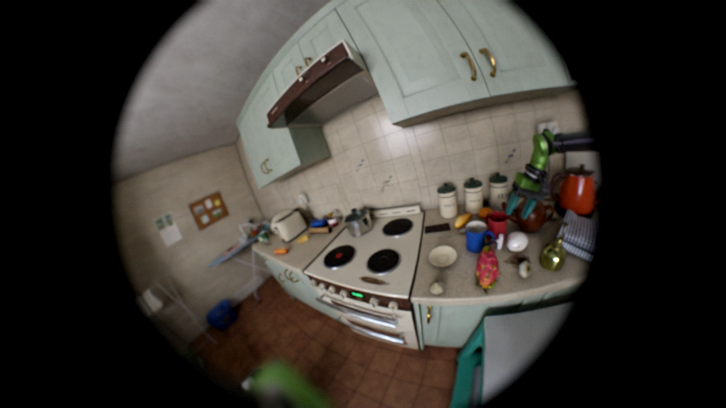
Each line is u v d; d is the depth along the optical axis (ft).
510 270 0.766
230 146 5.875
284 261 2.594
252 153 3.451
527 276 0.561
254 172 3.752
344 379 1.553
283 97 1.652
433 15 0.707
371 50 1.254
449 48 0.860
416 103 1.336
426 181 2.536
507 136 1.459
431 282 1.201
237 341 2.454
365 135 2.777
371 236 2.608
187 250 3.320
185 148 3.304
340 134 3.031
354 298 1.707
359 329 1.867
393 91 1.393
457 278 1.082
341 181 3.507
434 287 1.049
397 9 0.826
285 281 3.824
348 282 1.672
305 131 2.757
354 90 1.874
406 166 2.625
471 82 0.931
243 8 0.726
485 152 1.785
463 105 1.240
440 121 2.011
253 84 3.008
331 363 2.019
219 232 4.910
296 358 2.167
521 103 1.085
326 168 3.581
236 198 6.004
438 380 1.007
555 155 0.937
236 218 5.835
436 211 2.489
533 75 0.461
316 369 1.850
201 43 0.819
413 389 1.012
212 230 4.621
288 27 1.649
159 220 2.419
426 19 0.784
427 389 0.912
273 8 1.025
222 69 1.769
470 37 0.667
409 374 1.373
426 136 2.234
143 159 1.574
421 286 1.212
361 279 1.655
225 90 2.487
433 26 0.795
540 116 0.934
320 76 1.238
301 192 4.454
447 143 2.094
